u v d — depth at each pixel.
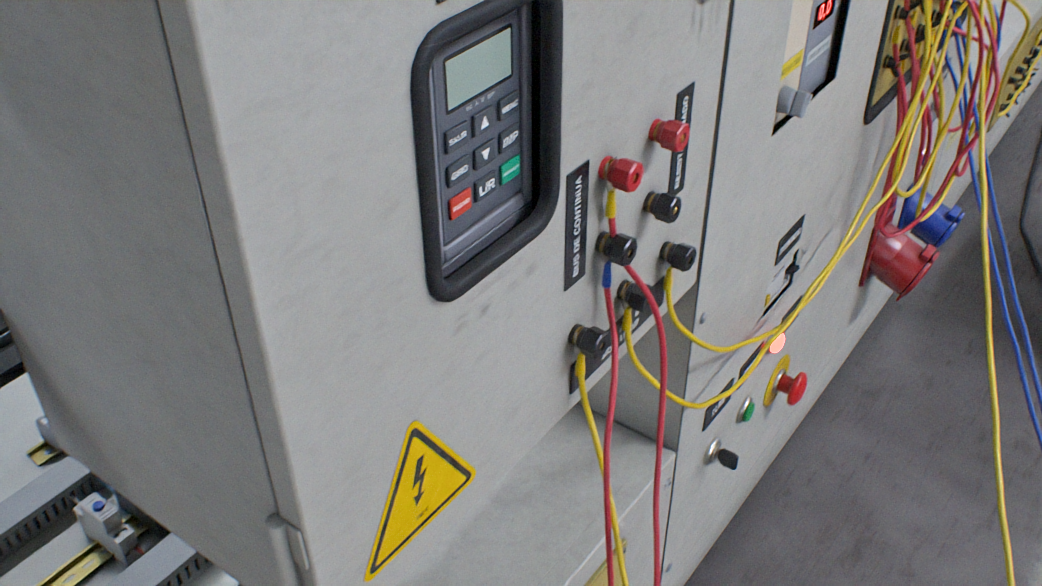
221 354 0.415
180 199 0.369
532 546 0.809
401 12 0.384
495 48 0.467
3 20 0.384
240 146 0.342
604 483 0.628
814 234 1.010
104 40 0.344
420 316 0.472
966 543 1.167
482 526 0.826
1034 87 2.103
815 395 1.345
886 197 1.008
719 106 0.684
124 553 1.105
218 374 0.427
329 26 0.355
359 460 0.474
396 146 0.411
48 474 1.176
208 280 0.388
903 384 1.389
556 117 0.500
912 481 1.246
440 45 0.404
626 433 0.910
